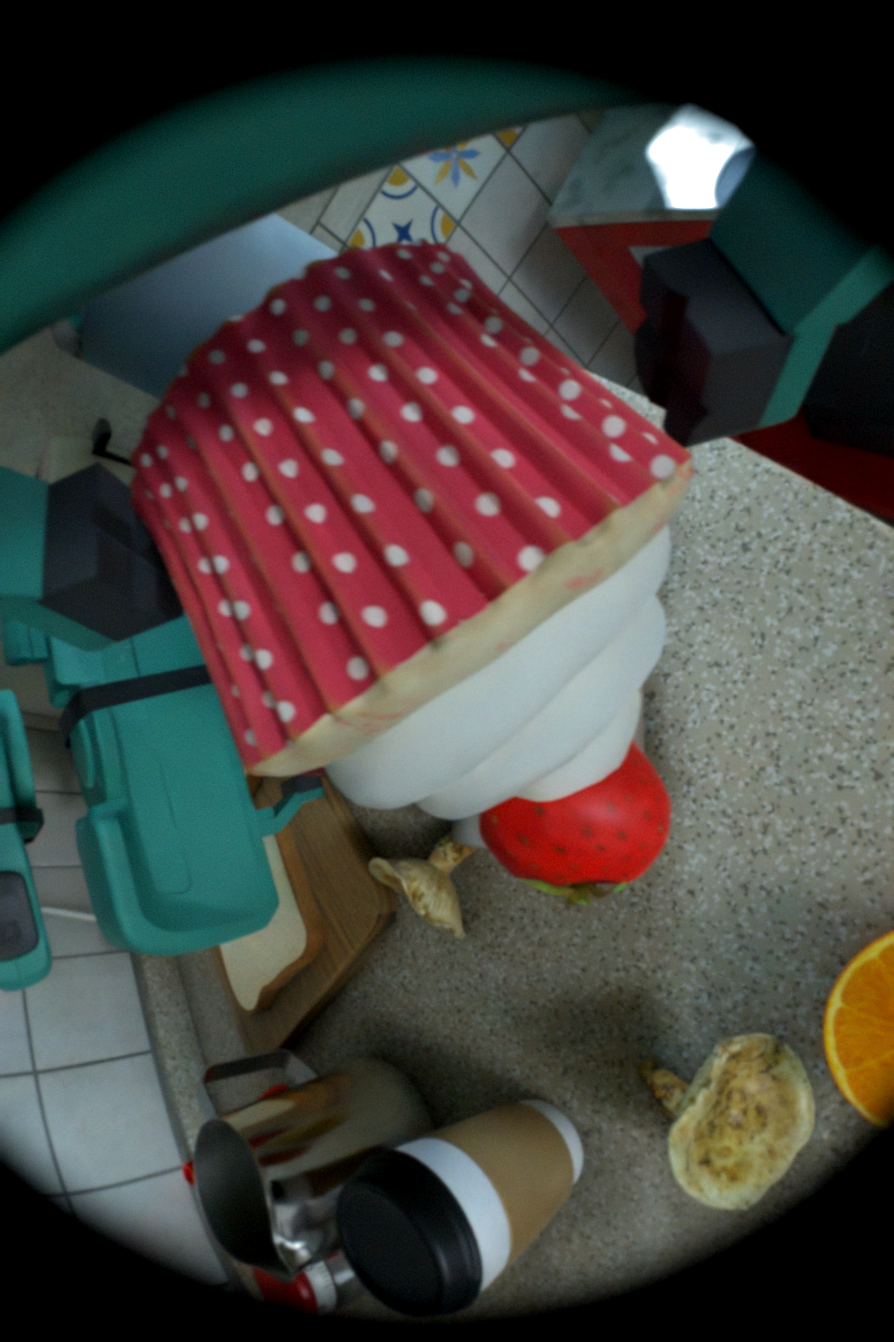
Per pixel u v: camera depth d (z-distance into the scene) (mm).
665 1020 221
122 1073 419
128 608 69
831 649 204
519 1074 261
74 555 63
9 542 61
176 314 163
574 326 740
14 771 194
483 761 58
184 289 159
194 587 61
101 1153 360
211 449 51
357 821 374
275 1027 371
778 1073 182
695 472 253
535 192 591
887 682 189
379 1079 290
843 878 188
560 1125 230
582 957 252
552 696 56
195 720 260
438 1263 152
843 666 200
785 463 837
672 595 252
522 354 54
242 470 51
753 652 224
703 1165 165
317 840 372
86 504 65
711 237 55
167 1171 380
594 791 71
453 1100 284
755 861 210
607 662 60
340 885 348
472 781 62
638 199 453
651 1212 204
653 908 234
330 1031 358
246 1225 250
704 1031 210
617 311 644
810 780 202
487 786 62
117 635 74
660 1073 208
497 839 78
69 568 63
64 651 231
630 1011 232
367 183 513
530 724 58
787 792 207
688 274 55
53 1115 361
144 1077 427
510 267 643
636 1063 225
